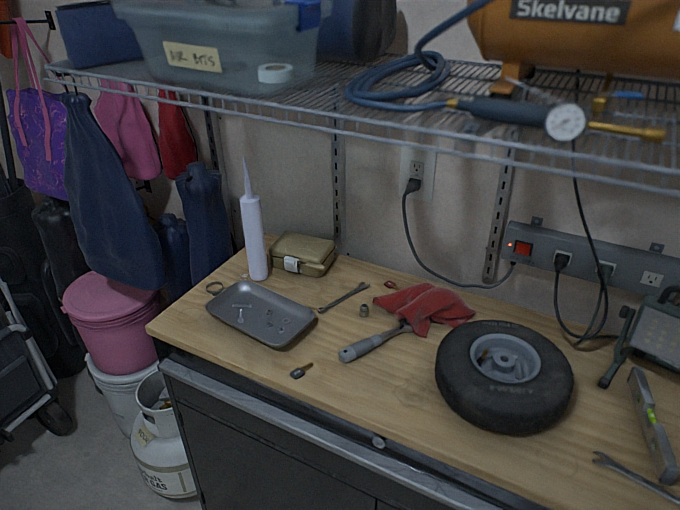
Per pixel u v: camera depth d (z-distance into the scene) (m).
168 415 1.615
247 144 1.470
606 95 0.708
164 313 1.218
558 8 0.699
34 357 1.873
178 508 1.810
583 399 0.990
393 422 0.951
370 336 1.143
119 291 1.763
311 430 1.050
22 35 1.517
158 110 1.470
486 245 1.261
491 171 1.161
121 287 1.781
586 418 0.953
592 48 0.716
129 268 1.510
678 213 1.019
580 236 1.130
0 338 1.730
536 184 1.127
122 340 1.740
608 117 0.994
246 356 1.097
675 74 0.708
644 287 1.089
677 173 0.598
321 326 1.173
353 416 0.968
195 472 1.486
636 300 1.149
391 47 1.130
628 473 0.854
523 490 0.845
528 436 0.922
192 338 1.146
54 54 1.675
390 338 1.137
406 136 1.219
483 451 0.898
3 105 1.736
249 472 1.315
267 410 1.094
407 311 1.118
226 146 1.513
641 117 0.763
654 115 0.754
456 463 0.892
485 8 0.744
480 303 1.234
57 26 1.603
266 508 1.374
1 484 1.896
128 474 1.923
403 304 1.191
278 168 1.459
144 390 1.719
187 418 1.332
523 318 1.187
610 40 0.696
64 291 1.936
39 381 1.925
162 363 1.212
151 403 1.770
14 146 2.067
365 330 1.160
